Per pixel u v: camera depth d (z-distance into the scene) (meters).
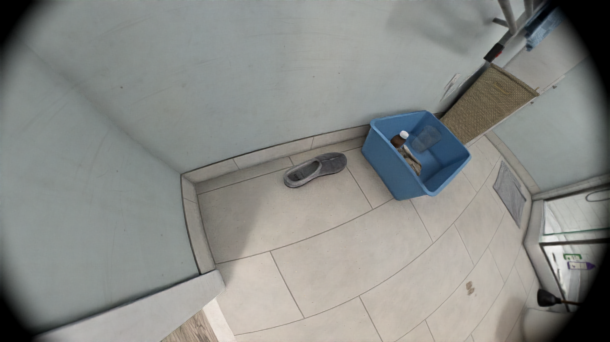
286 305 0.342
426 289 0.338
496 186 0.579
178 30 0.125
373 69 0.330
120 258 0.130
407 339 0.237
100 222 0.124
